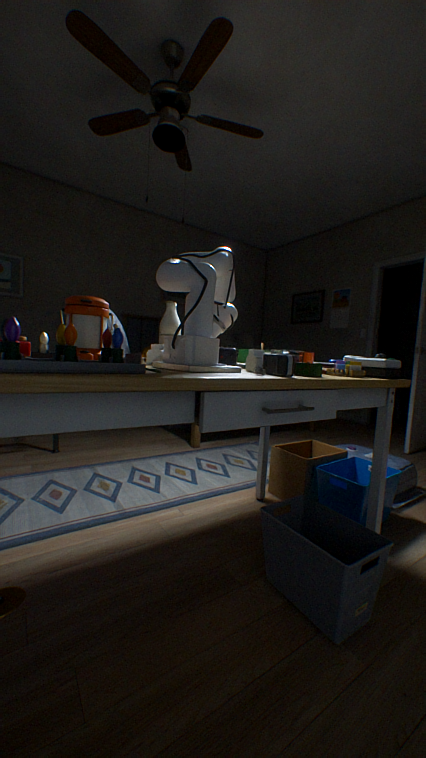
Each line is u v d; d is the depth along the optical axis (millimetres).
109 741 625
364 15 1751
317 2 1702
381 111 2381
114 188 3739
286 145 2804
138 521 1420
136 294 4337
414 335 5129
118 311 4219
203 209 4148
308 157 2950
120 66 1760
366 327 4039
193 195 3794
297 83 2183
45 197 3619
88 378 497
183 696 710
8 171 3408
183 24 1853
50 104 2520
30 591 981
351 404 1003
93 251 3967
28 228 3554
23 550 1171
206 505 1615
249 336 5134
